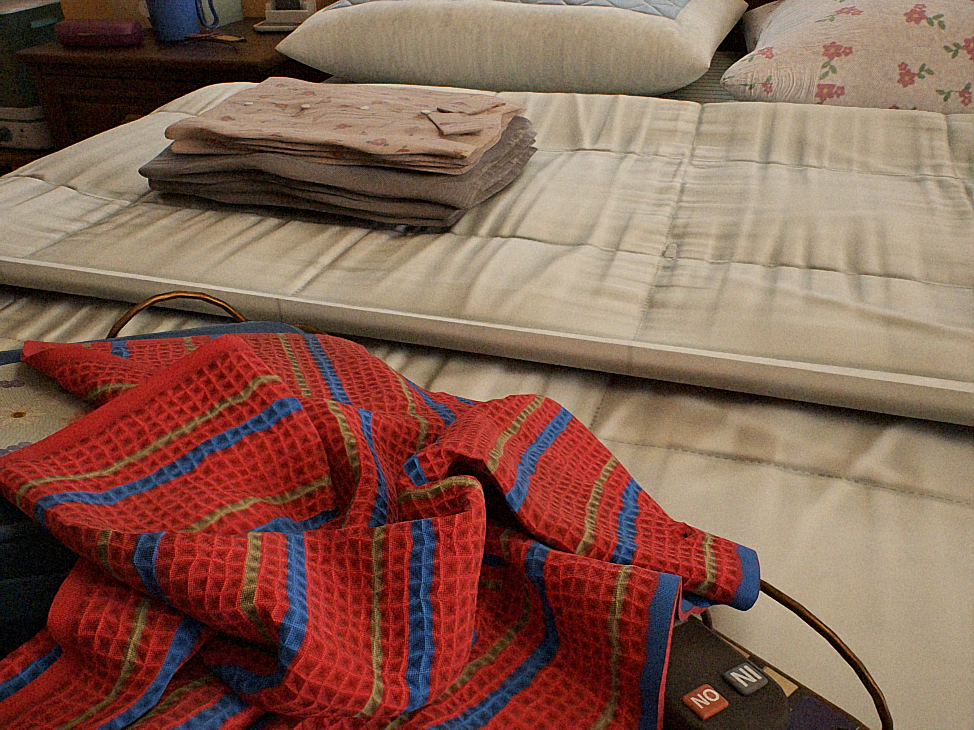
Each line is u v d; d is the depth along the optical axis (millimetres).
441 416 414
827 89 1051
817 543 428
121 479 329
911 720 344
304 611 276
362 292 624
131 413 352
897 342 535
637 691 301
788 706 299
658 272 647
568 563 322
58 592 286
